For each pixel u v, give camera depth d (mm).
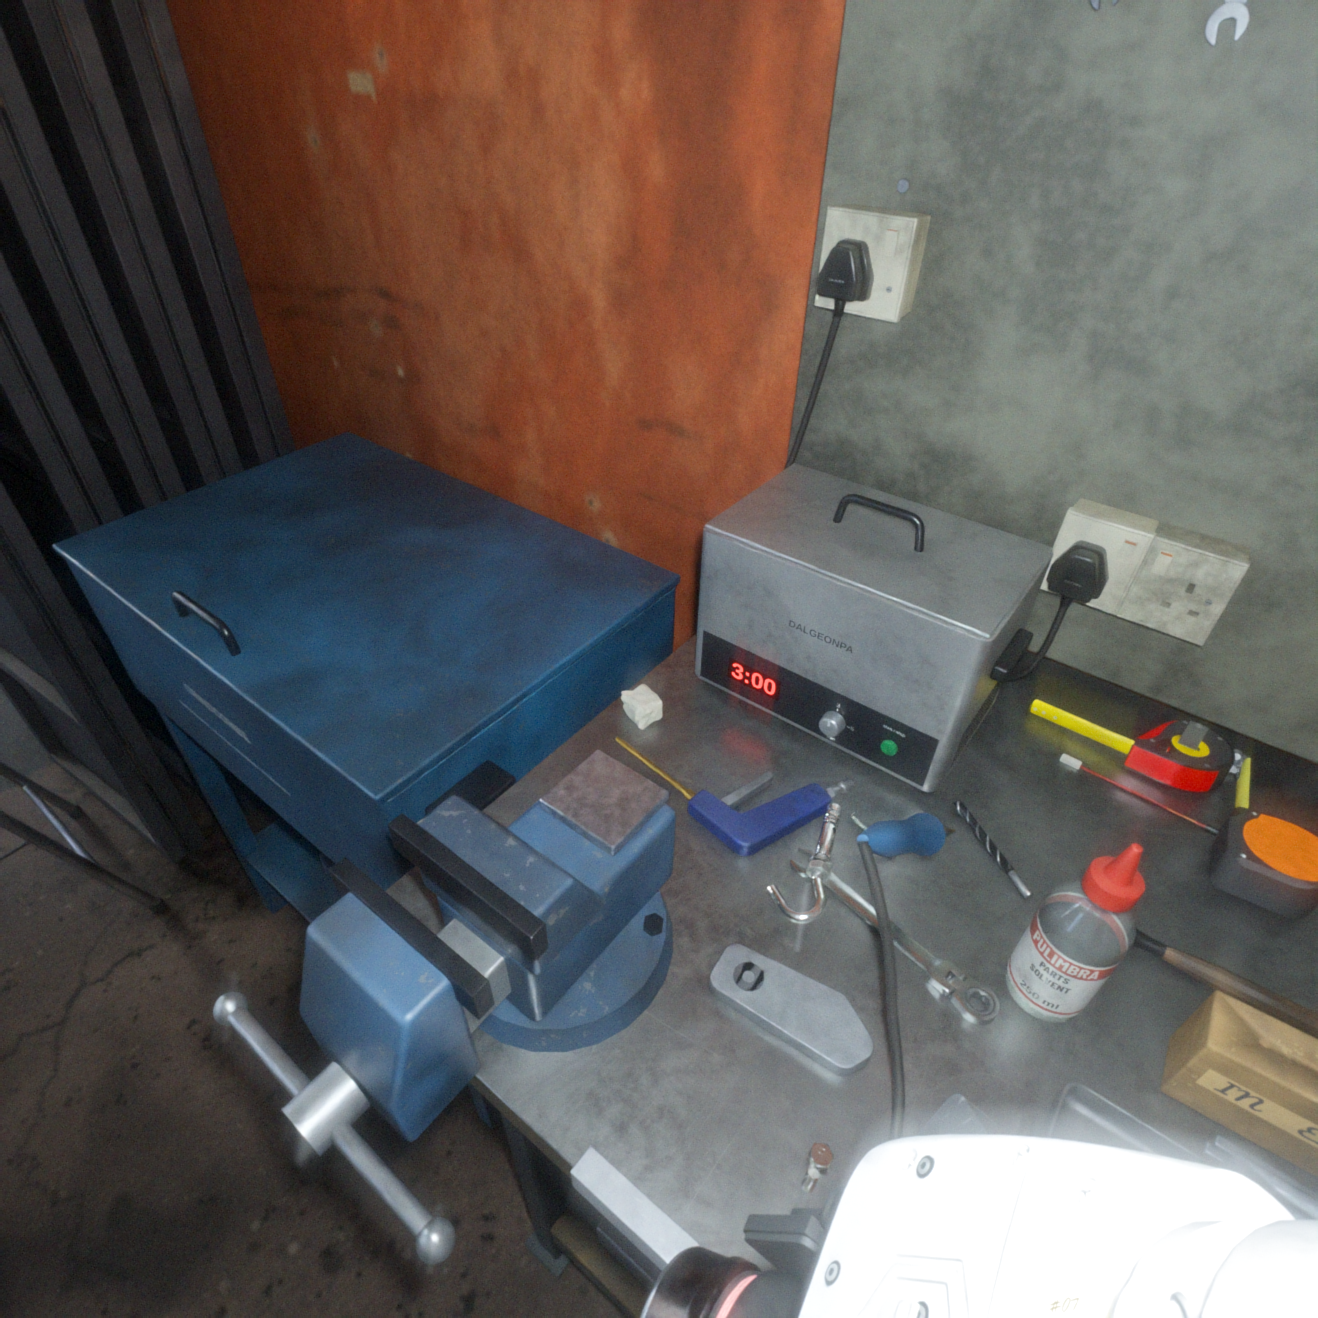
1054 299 656
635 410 1065
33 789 1657
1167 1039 546
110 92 1081
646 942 577
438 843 470
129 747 1503
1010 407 722
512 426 1241
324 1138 425
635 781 574
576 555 1052
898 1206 178
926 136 653
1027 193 630
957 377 738
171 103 1146
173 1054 1395
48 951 1544
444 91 991
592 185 927
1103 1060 535
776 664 738
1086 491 718
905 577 646
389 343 1330
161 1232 1188
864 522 715
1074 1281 130
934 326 728
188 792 1865
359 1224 1202
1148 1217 130
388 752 770
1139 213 592
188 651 888
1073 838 681
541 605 963
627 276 962
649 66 812
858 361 791
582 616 947
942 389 753
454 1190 1240
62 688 1359
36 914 1607
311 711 814
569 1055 535
